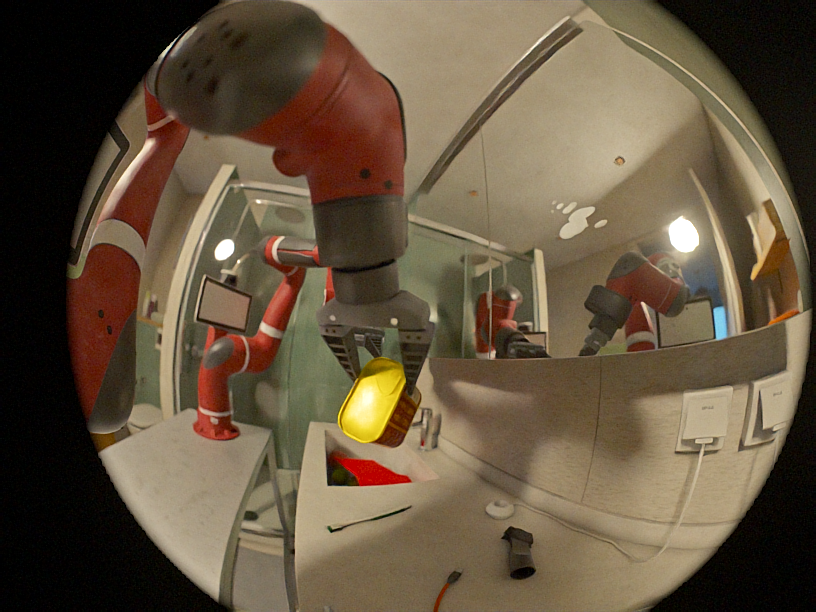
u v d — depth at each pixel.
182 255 0.618
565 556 0.157
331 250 0.160
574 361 0.381
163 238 0.971
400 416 0.246
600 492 0.238
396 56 0.611
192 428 0.386
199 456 0.281
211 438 0.400
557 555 0.166
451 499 0.394
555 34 0.223
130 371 0.058
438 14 0.385
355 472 0.554
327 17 0.311
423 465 0.603
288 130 0.075
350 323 0.207
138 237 0.082
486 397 0.592
